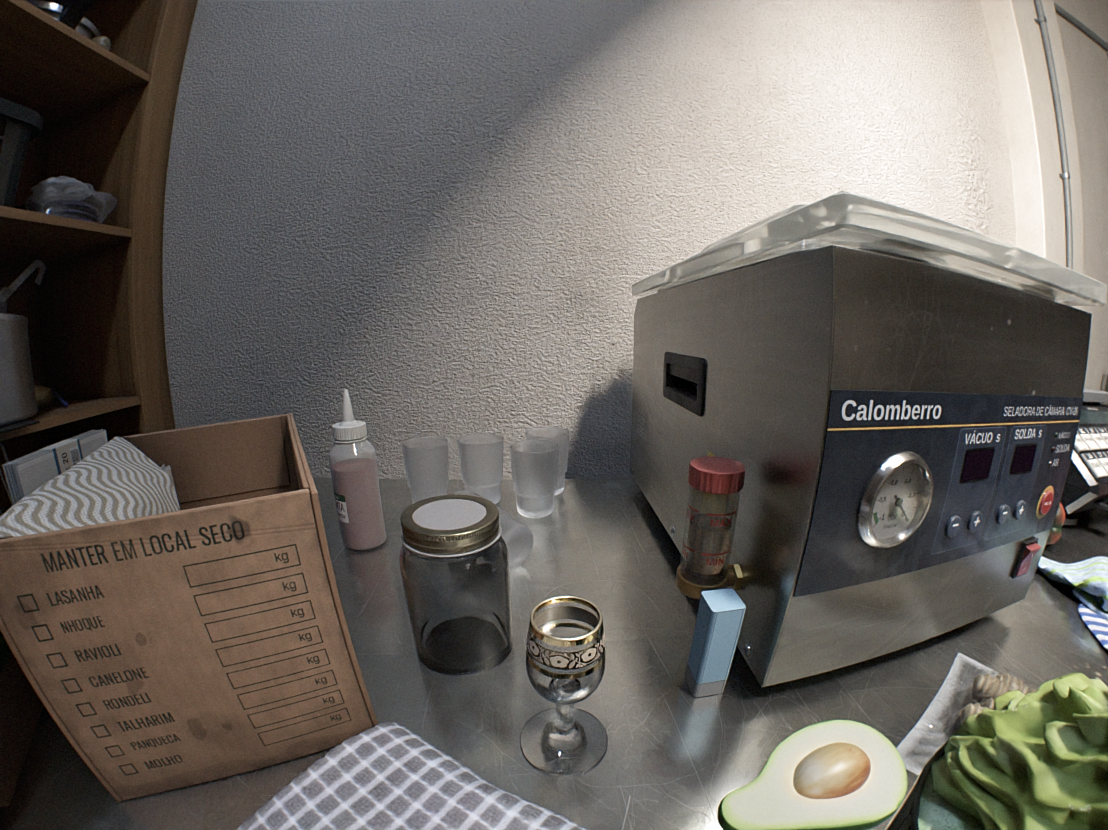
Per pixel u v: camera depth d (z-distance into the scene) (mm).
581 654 191
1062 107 559
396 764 150
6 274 516
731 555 312
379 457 832
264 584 178
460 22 644
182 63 604
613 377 812
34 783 102
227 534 164
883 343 192
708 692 260
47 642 105
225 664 165
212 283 740
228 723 166
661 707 255
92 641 120
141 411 696
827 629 232
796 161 722
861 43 646
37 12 251
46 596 106
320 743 202
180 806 133
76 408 543
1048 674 176
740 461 304
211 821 132
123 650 131
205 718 157
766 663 239
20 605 97
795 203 743
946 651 244
